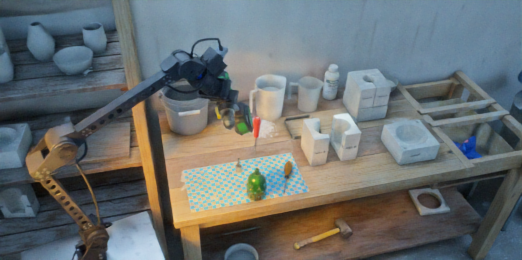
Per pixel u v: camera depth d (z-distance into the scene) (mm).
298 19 2088
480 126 2377
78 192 2220
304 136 1950
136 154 1857
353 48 2271
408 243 2426
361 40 2253
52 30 1830
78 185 2256
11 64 1556
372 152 2005
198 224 1770
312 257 2344
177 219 1690
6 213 2070
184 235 1785
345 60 2305
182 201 1759
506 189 2248
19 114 2023
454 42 2418
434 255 2602
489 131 2319
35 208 2098
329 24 2148
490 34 2448
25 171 1767
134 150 1875
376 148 2026
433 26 2315
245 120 1594
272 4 2008
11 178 1736
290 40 2147
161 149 2357
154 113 2206
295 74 2279
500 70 2642
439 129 2141
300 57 2222
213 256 2335
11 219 2083
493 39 2476
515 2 2355
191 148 1997
